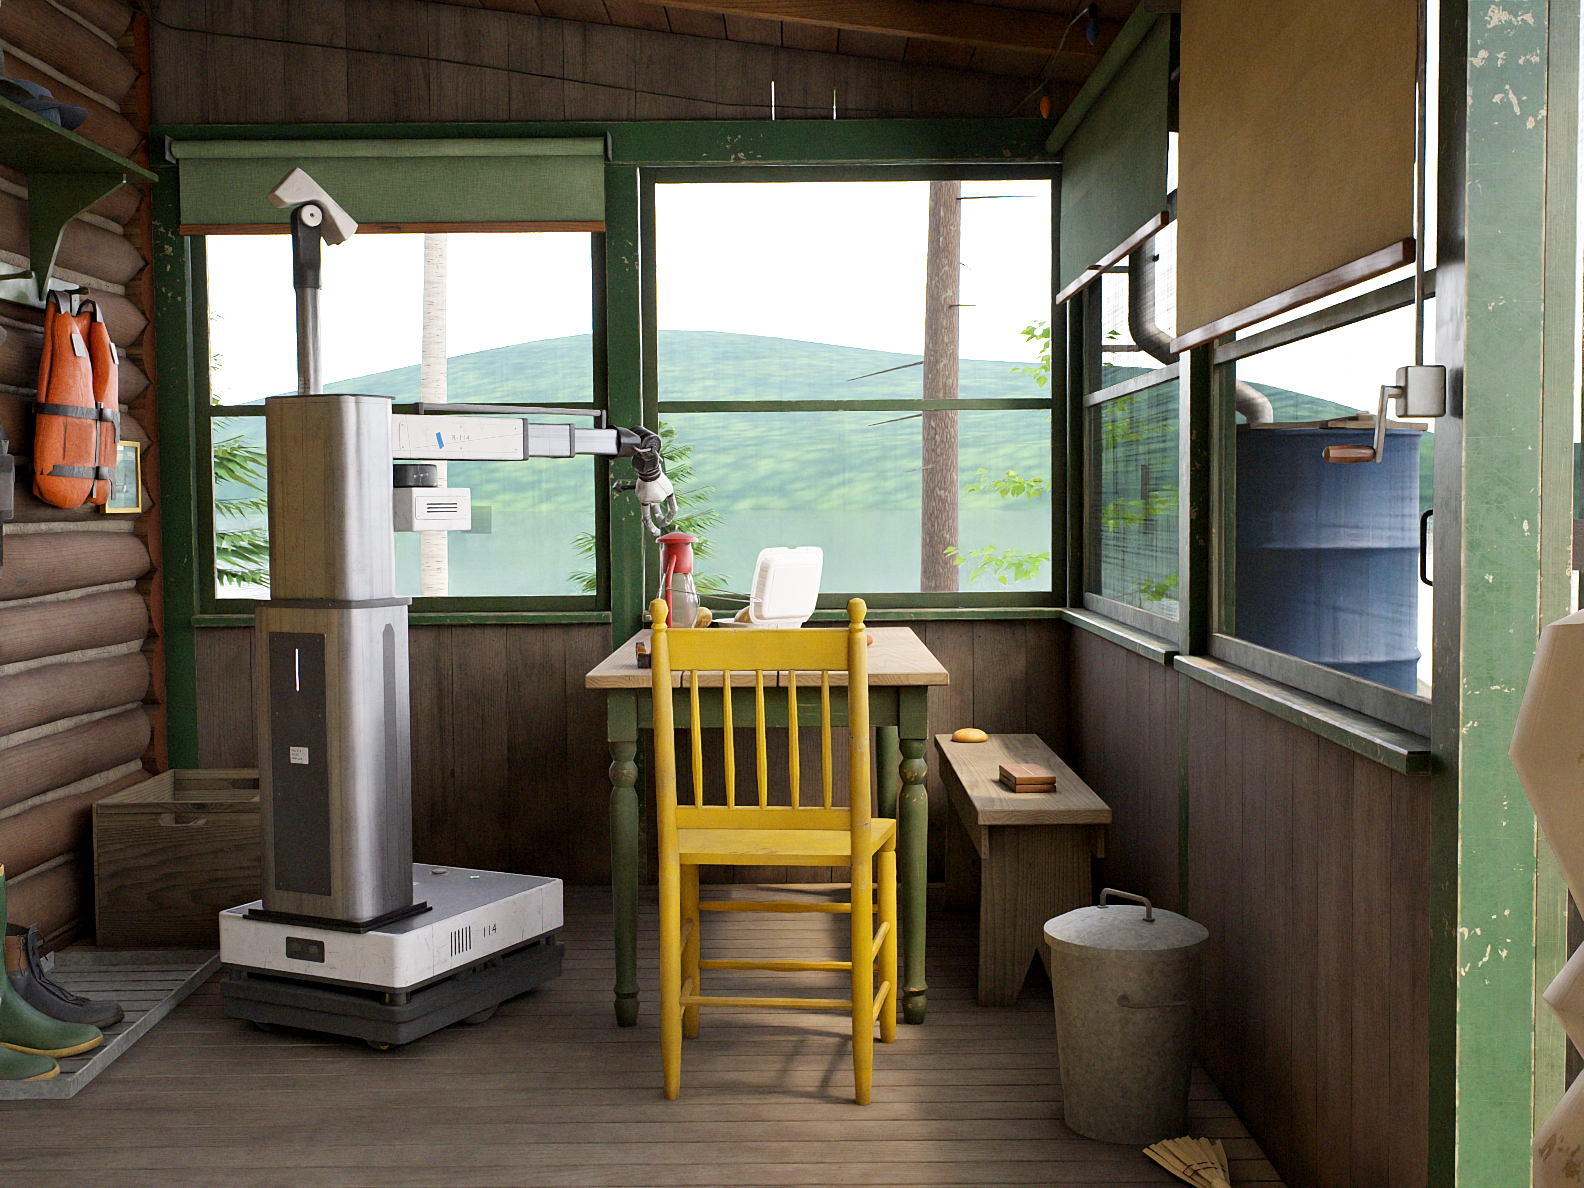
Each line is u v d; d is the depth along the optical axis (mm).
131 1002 3797
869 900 3097
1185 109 3280
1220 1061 3164
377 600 3421
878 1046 3453
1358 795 2365
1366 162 2227
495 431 3826
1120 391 4271
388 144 4750
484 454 3808
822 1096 3167
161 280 4840
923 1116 3060
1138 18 3502
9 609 4047
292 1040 3528
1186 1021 2932
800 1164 2844
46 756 4163
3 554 3941
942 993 3819
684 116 4834
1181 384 3436
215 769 4796
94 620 4442
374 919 3426
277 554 3474
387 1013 3375
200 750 4907
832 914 4556
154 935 4286
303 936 3465
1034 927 3707
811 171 4855
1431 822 2092
